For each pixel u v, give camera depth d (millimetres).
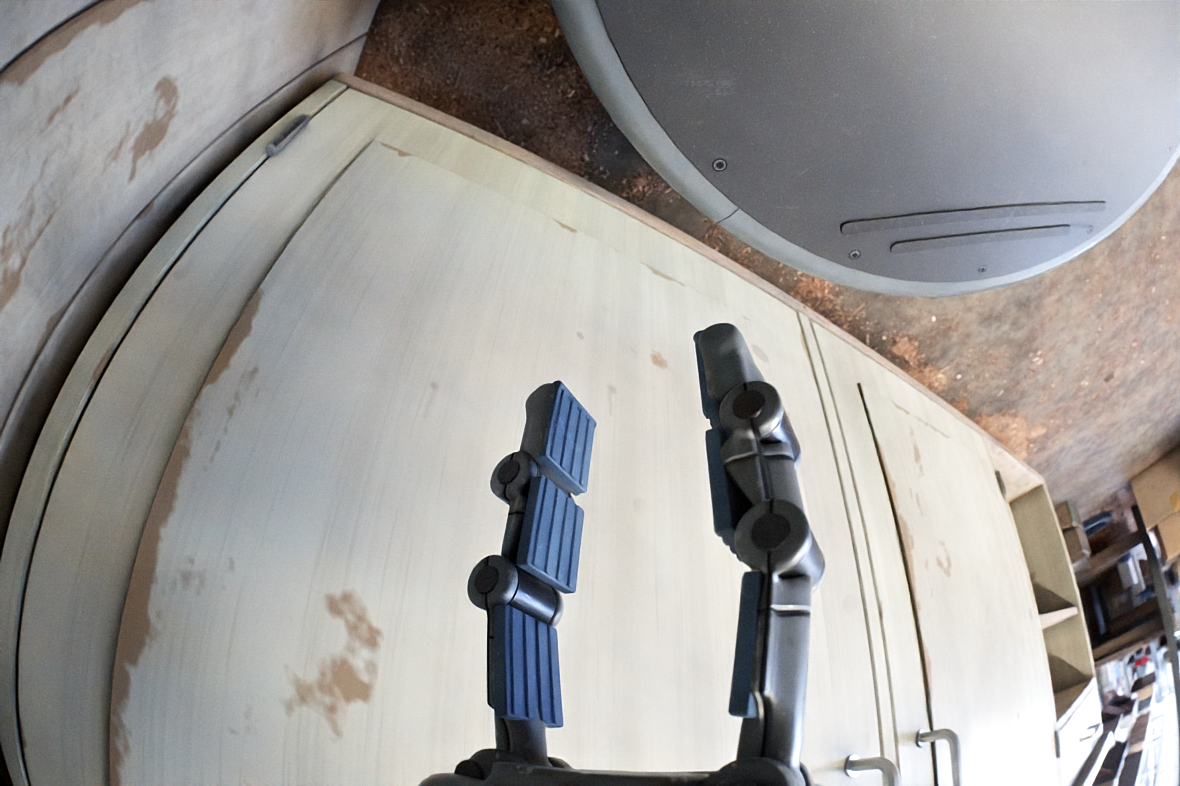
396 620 167
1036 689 439
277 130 258
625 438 295
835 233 305
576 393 293
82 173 95
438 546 197
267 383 182
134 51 93
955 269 324
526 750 85
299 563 154
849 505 400
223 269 193
